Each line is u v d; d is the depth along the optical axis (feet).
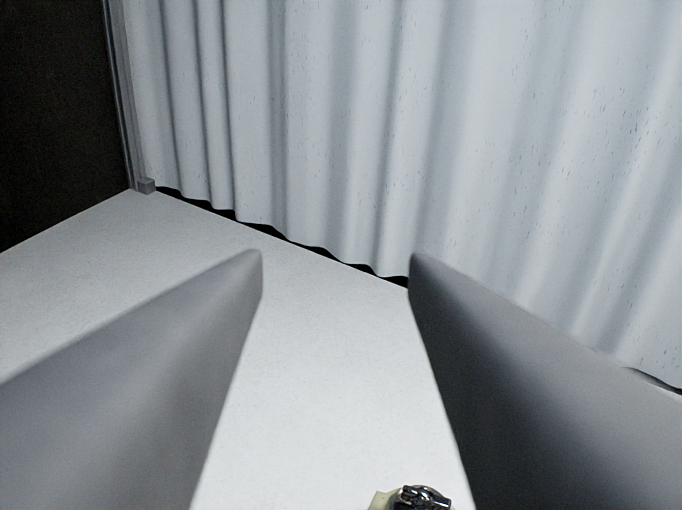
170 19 2.911
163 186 4.018
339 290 2.784
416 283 0.342
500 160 2.294
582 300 2.326
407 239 2.784
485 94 2.163
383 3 2.223
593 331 2.424
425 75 2.302
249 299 0.318
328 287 2.802
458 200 2.451
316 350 2.407
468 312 0.232
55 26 3.847
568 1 1.817
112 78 3.212
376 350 2.421
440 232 2.582
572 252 2.304
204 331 0.214
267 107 2.886
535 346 0.182
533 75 2.041
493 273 2.565
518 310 0.229
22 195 5.505
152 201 3.519
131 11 3.039
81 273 2.816
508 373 0.171
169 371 0.170
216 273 0.290
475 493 0.186
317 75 2.563
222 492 1.789
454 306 0.248
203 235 3.183
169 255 2.993
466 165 2.349
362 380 2.265
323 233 3.063
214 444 1.957
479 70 2.109
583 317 2.367
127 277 2.804
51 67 4.121
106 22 3.010
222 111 3.078
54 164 4.798
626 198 2.015
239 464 1.890
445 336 0.250
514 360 0.174
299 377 2.266
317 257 3.031
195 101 3.167
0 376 2.158
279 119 2.828
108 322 0.200
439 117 2.334
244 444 1.965
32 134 4.784
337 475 1.871
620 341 2.286
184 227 3.252
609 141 1.991
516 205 2.330
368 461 1.925
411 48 2.230
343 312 2.637
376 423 2.075
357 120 2.532
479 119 2.226
